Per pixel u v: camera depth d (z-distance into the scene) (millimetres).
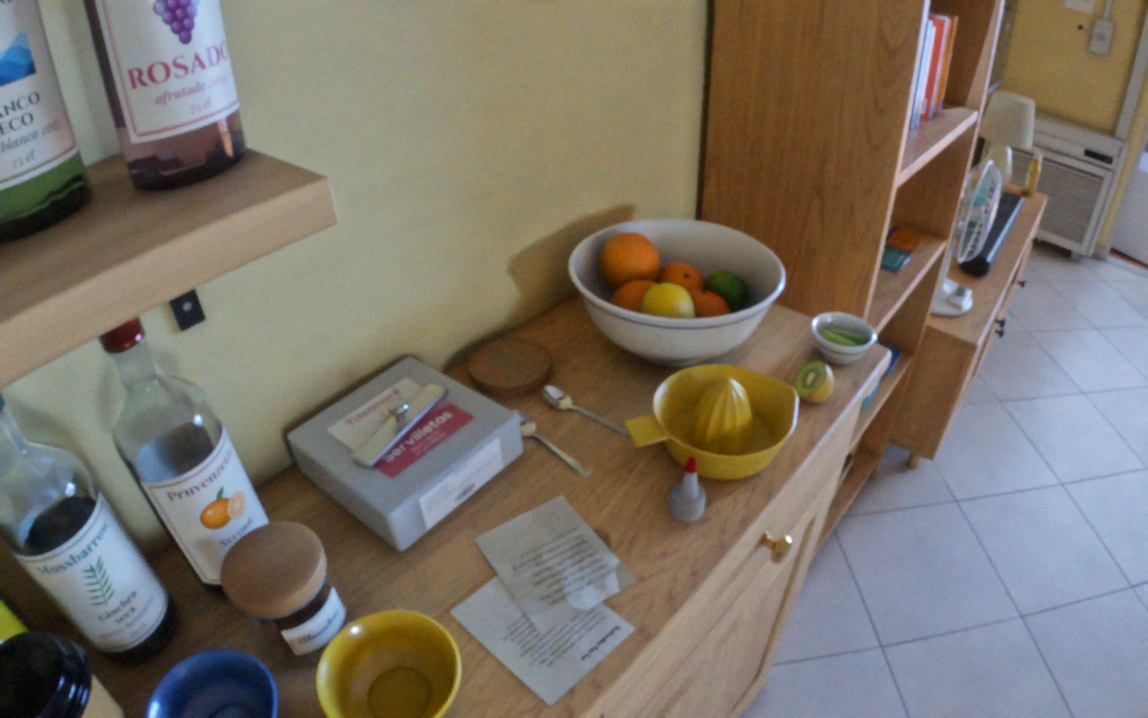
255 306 552
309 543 457
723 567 555
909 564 1589
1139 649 1306
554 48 704
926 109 1096
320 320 614
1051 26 2642
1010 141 2159
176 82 298
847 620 1470
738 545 570
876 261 909
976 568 1562
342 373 660
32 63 261
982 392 2141
